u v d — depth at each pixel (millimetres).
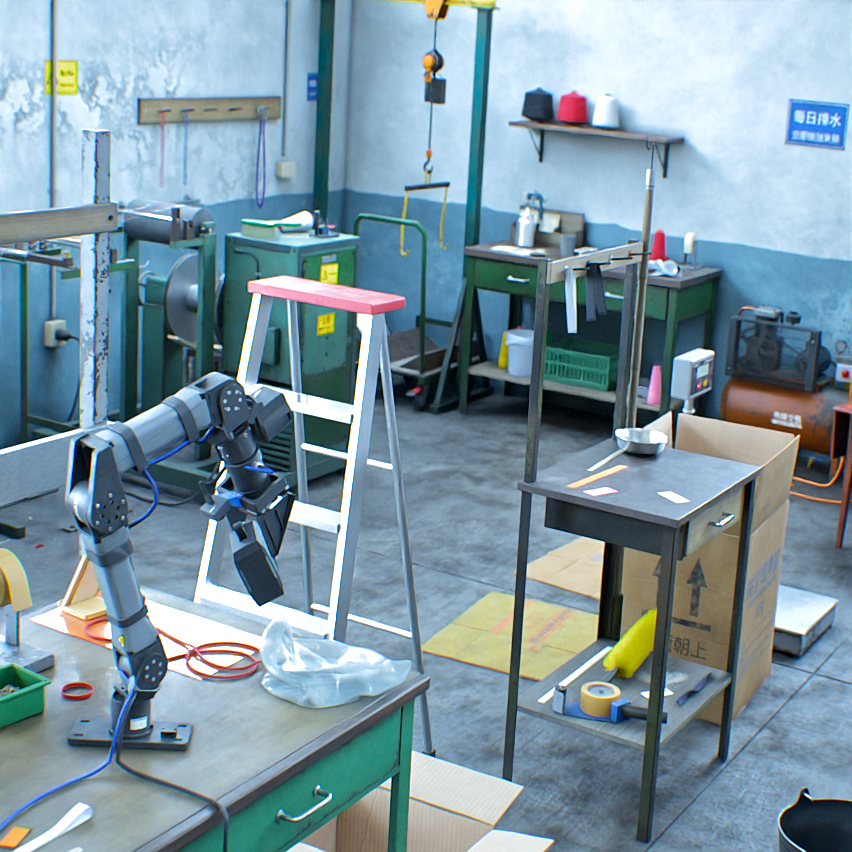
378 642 5067
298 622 3792
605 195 8028
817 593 5805
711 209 7747
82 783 2300
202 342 6380
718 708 4641
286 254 6263
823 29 7323
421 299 7848
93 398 3020
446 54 8373
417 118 8528
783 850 3553
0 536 5779
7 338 6765
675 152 7797
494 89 8259
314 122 8492
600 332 8166
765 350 7368
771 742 4552
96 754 2390
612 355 8151
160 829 2190
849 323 7481
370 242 8812
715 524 3961
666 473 4124
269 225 6348
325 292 3811
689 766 4368
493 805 3389
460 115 8388
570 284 3888
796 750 4512
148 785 2309
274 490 2491
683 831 4010
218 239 7927
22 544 5713
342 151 8769
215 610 2985
